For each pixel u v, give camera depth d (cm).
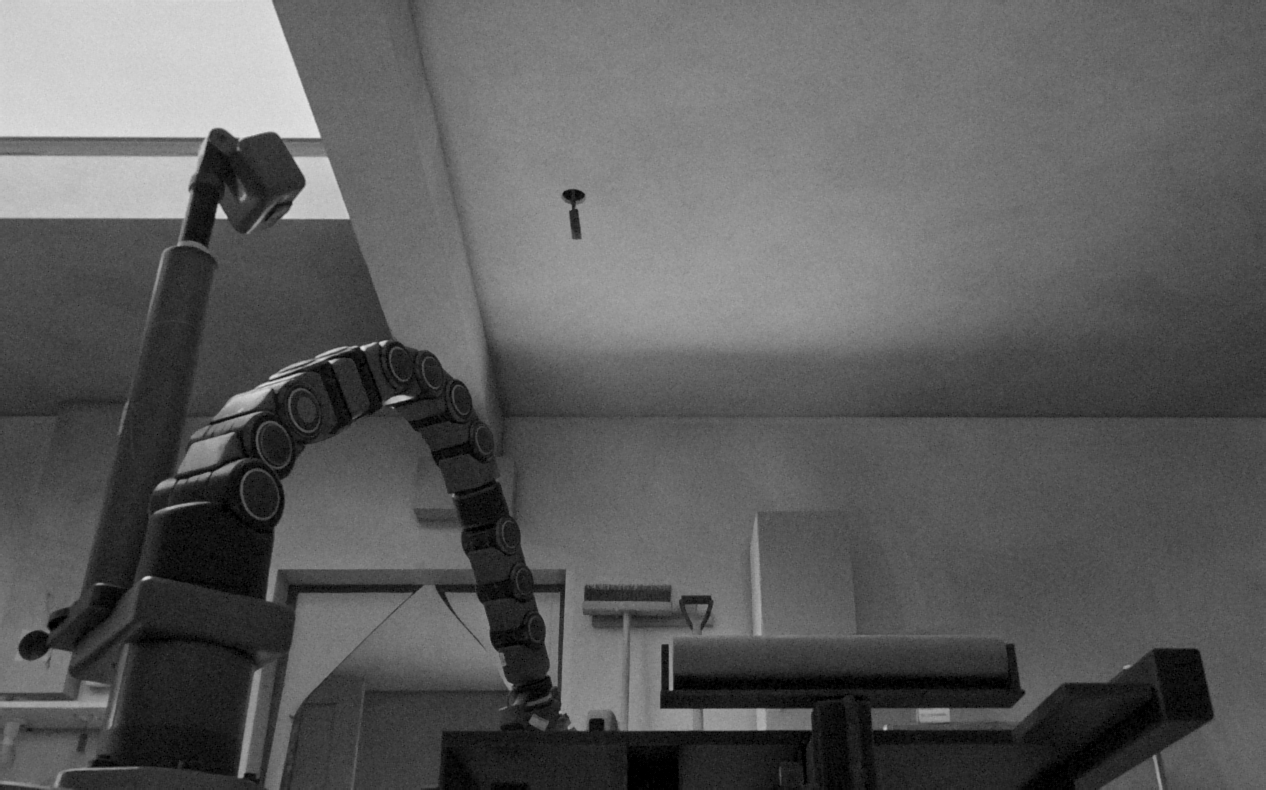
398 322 345.1
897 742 96.3
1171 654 84.6
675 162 317.5
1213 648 403.7
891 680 89.1
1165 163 319.0
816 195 330.0
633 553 417.3
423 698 766.4
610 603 396.9
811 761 91.8
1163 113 302.1
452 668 725.0
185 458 99.2
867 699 88.9
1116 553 419.7
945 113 301.6
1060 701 85.1
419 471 419.0
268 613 91.4
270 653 91.3
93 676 96.4
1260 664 401.3
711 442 438.3
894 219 339.6
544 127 305.3
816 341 397.1
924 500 428.4
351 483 428.6
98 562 99.1
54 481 415.4
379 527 420.7
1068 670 399.5
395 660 709.9
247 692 91.1
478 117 301.9
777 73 289.0
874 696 88.2
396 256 316.8
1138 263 359.1
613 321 385.6
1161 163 319.0
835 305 378.2
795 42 280.3
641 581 412.4
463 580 423.6
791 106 299.1
